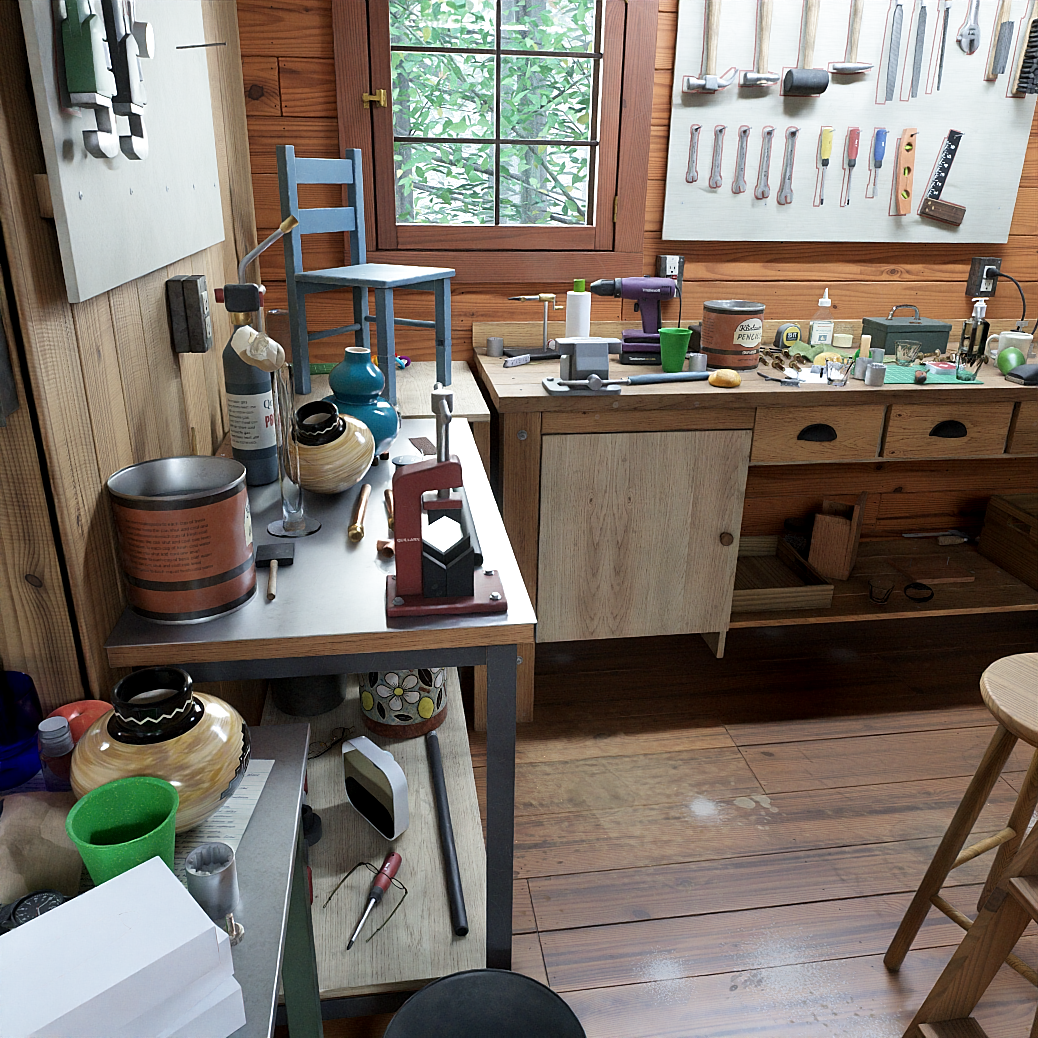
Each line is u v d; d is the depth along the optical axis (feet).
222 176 6.112
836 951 5.430
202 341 4.536
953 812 6.646
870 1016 5.005
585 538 7.077
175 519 3.245
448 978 3.925
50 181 2.711
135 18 3.628
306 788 5.423
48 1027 1.696
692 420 6.841
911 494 9.621
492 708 3.669
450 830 5.100
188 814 2.528
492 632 3.466
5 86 2.588
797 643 9.040
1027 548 8.440
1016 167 8.326
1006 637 9.225
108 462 3.409
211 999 2.024
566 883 5.925
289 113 7.356
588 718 7.735
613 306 8.367
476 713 7.456
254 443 4.800
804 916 5.686
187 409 4.782
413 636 3.421
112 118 2.954
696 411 6.818
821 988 5.177
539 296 7.666
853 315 8.755
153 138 3.851
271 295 7.876
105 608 3.308
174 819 2.325
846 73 7.783
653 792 6.815
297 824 2.768
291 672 3.482
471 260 7.960
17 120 2.666
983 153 8.230
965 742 7.482
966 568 8.814
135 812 2.431
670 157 7.833
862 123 7.967
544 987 3.885
